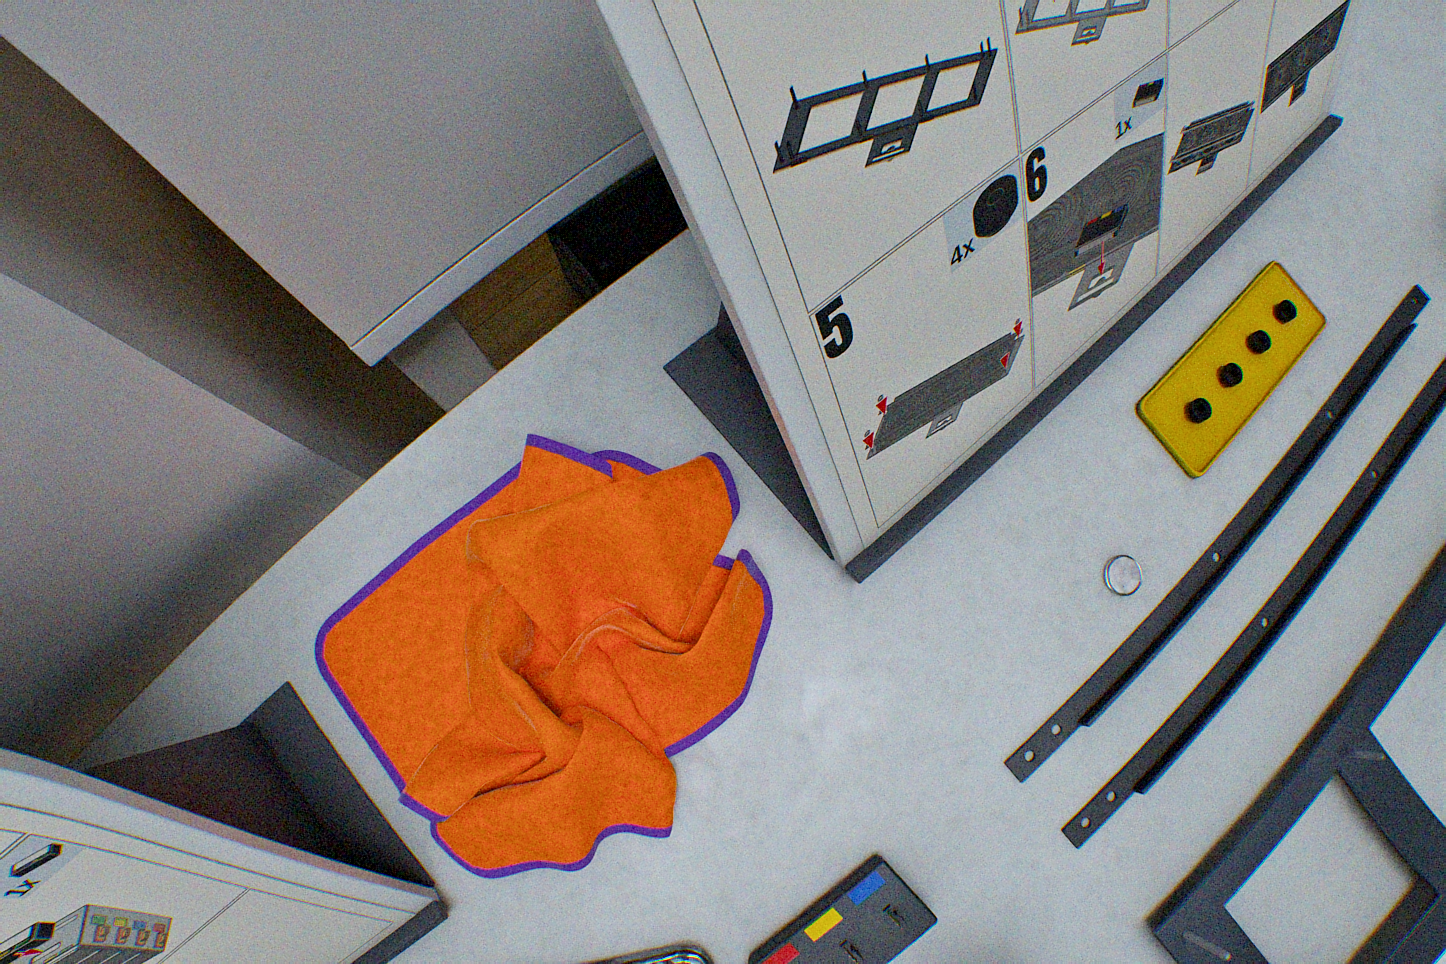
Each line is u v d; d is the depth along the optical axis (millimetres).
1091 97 264
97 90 160
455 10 224
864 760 354
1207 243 388
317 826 337
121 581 326
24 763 172
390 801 348
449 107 261
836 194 225
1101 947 335
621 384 386
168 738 351
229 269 462
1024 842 346
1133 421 384
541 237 1327
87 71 155
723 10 169
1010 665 362
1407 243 410
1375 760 333
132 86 165
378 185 268
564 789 317
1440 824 326
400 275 322
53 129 290
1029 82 241
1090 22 239
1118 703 358
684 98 180
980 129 242
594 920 339
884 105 214
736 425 380
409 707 355
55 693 346
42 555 269
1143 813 348
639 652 347
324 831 339
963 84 226
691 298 395
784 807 350
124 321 240
